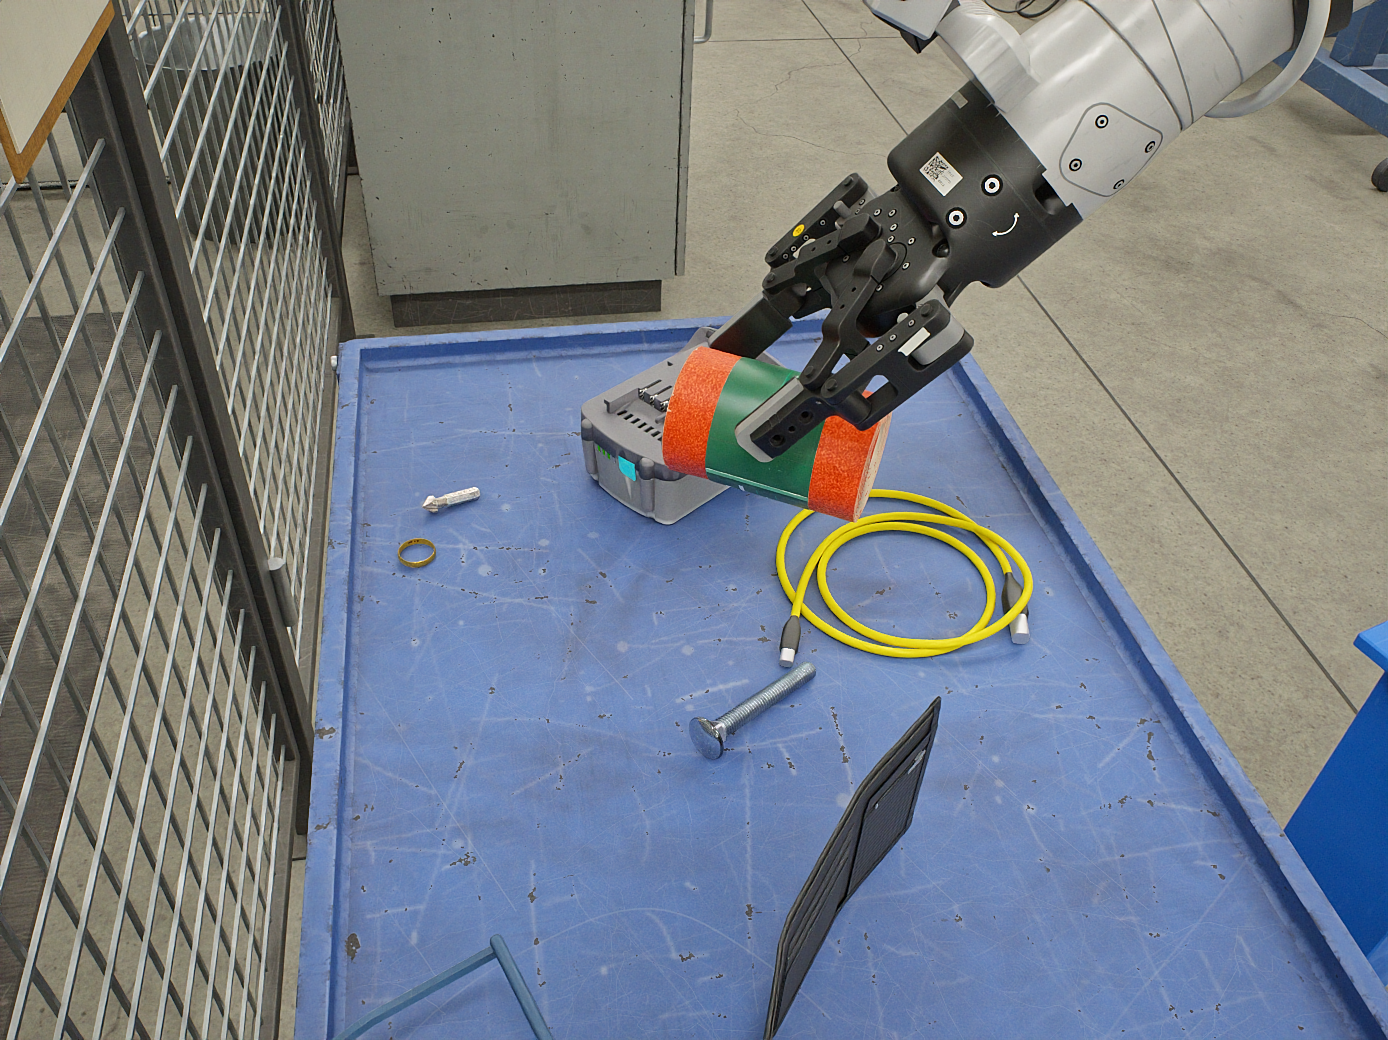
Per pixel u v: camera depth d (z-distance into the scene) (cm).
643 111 198.1
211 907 89.3
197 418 94.6
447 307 217.7
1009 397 209.5
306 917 46.5
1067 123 44.5
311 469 163.4
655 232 213.3
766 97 311.3
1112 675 60.0
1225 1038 45.7
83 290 224.2
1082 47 44.2
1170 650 163.9
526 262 212.5
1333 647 165.6
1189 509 187.7
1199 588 173.8
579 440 73.1
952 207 46.3
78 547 169.9
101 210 78.0
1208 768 54.8
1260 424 206.4
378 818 51.8
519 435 73.2
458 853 50.6
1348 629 168.5
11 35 51.7
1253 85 333.7
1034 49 45.3
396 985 46.0
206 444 96.8
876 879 50.5
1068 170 45.3
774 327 56.2
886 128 298.9
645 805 52.8
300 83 174.4
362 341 78.0
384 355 78.1
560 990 46.1
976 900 49.9
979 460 73.2
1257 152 297.5
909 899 49.8
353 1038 41.8
